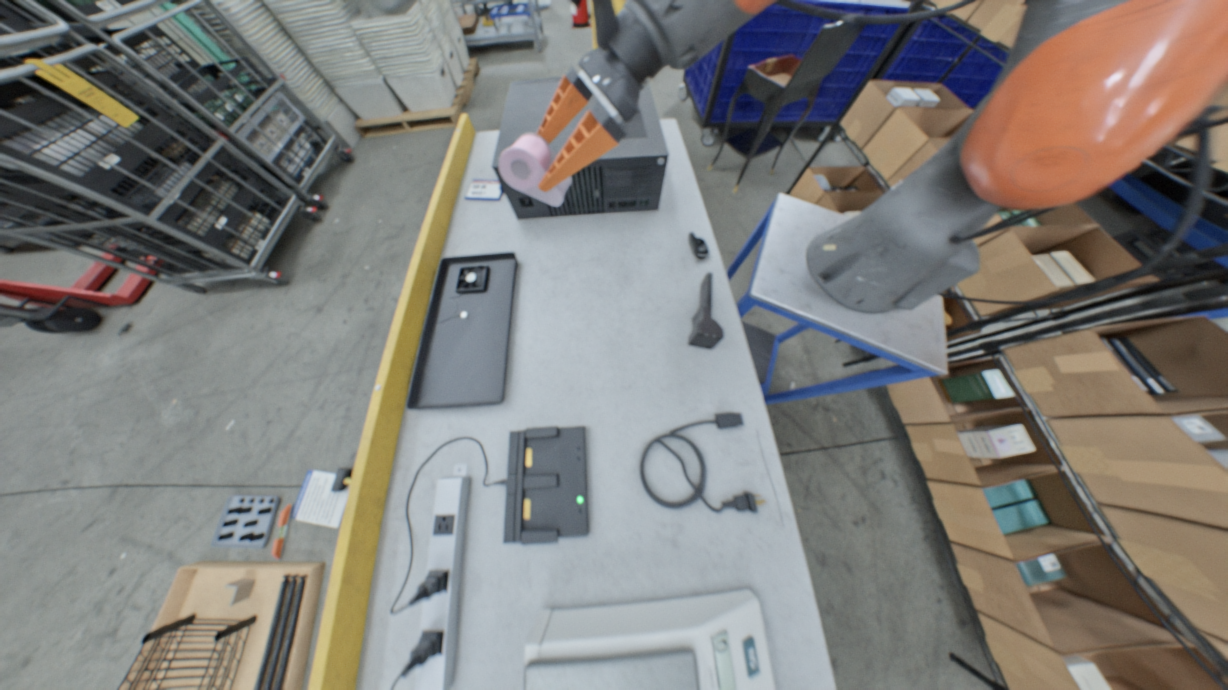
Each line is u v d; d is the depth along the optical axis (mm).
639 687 268
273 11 1589
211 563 1011
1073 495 615
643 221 706
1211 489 457
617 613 349
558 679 272
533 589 387
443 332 571
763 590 381
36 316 1377
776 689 329
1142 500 519
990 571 784
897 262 468
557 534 391
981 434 962
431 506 435
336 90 2083
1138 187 1838
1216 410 497
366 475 407
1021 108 251
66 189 925
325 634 312
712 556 402
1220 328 579
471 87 2713
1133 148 214
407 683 334
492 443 479
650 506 434
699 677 285
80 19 912
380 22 1772
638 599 380
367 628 360
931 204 412
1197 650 638
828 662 339
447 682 324
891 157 1076
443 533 392
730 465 458
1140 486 521
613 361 543
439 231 665
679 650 287
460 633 361
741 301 651
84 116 926
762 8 209
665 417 495
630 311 592
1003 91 265
